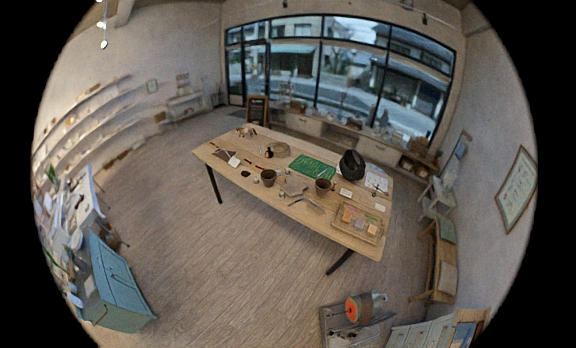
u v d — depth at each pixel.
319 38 2.464
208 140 3.077
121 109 2.213
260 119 3.023
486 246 0.381
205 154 1.374
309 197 1.037
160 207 1.686
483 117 0.705
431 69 1.508
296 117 3.258
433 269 1.069
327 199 1.028
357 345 0.607
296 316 0.949
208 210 1.758
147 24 1.527
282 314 0.962
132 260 1.028
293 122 3.371
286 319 0.926
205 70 3.872
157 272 1.044
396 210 1.840
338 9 1.803
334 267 1.097
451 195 1.287
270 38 2.989
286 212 0.948
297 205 0.981
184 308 0.853
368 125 2.997
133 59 1.845
